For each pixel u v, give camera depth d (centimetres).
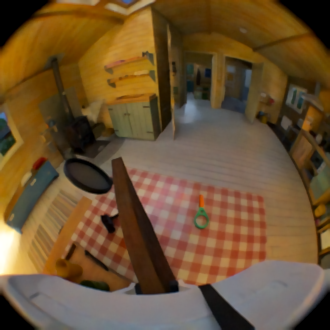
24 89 64.9
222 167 163.4
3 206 59.4
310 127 105.0
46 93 117.4
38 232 92.1
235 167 161.6
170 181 58.2
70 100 179.6
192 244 37.1
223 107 373.3
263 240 32.0
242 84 465.6
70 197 139.5
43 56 48.5
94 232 40.9
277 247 72.1
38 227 97.7
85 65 153.3
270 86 215.9
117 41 111.9
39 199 135.6
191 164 171.7
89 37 83.7
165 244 38.0
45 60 61.1
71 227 68.3
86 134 206.2
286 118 214.4
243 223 39.4
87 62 147.5
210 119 286.1
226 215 43.3
